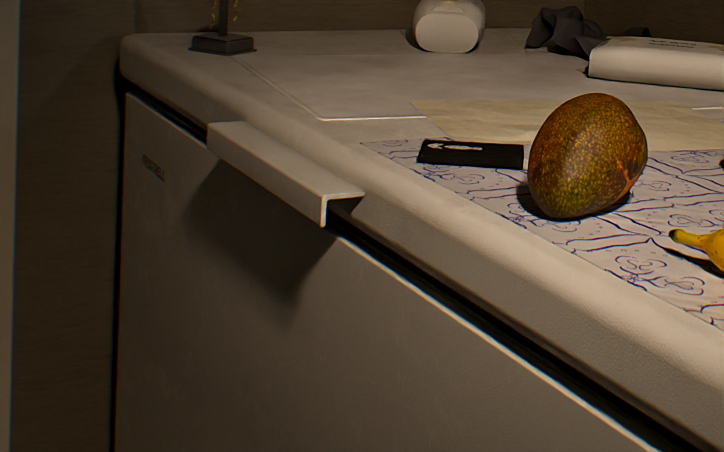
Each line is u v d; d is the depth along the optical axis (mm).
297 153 1048
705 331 647
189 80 1300
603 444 700
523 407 770
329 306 1014
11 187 1531
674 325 657
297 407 1070
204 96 1255
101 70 1589
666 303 685
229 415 1212
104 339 1632
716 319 663
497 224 815
